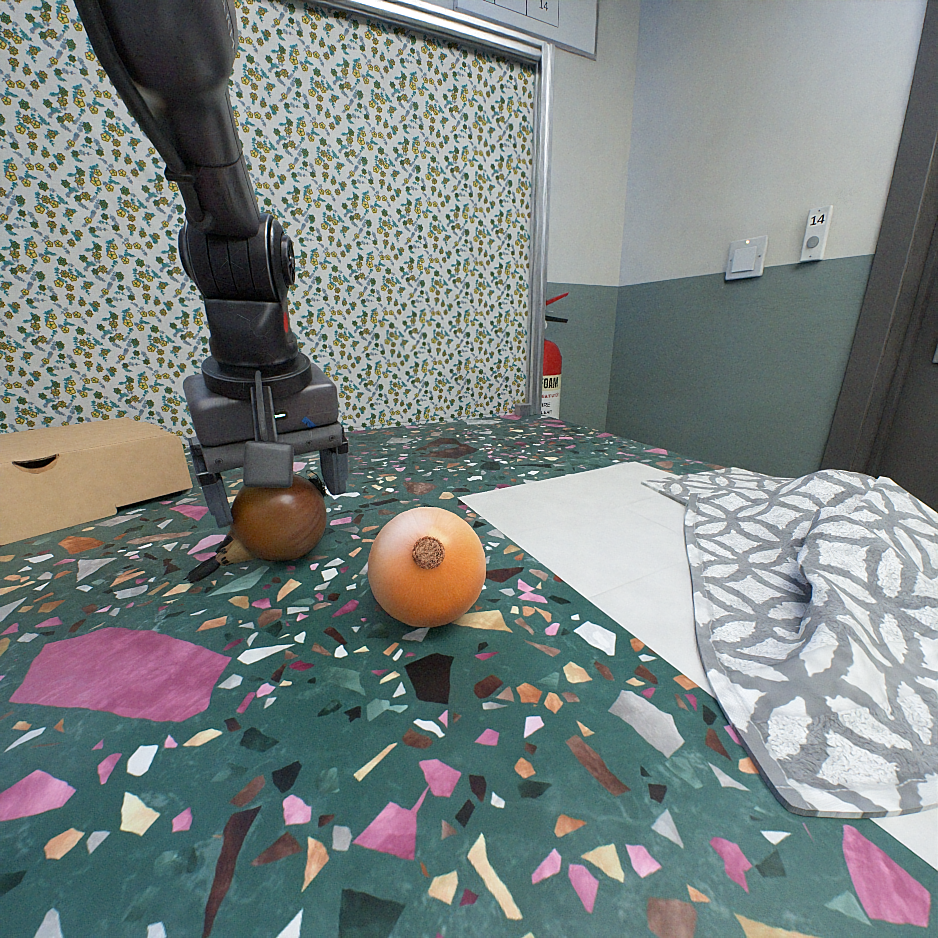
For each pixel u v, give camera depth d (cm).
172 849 14.8
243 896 13.5
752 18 82.2
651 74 105.6
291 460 21.2
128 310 62.5
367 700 21.4
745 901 13.1
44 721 19.9
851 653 20.3
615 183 117.2
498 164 79.9
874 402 76.8
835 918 12.5
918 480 78.2
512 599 29.6
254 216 21.2
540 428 83.5
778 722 18.8
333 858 14.6
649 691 21.7
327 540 38.6
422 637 26.0
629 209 119.6
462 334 87.2
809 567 27.1
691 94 97.1
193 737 19.3
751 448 98.4
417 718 20.4
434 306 82.9
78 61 51.9
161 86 14.0
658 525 40.6
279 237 23.0
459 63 71.7
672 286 111.0
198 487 52.8
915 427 77.5
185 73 13.8
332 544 37.8
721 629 25.5
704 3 90.2
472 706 21.0
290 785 17.2
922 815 15.2
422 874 14.2
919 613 24.1
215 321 23.7
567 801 16.5
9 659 23.9
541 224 84.4
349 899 13.5
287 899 13.4
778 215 85.1
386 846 15.0
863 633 22.0
